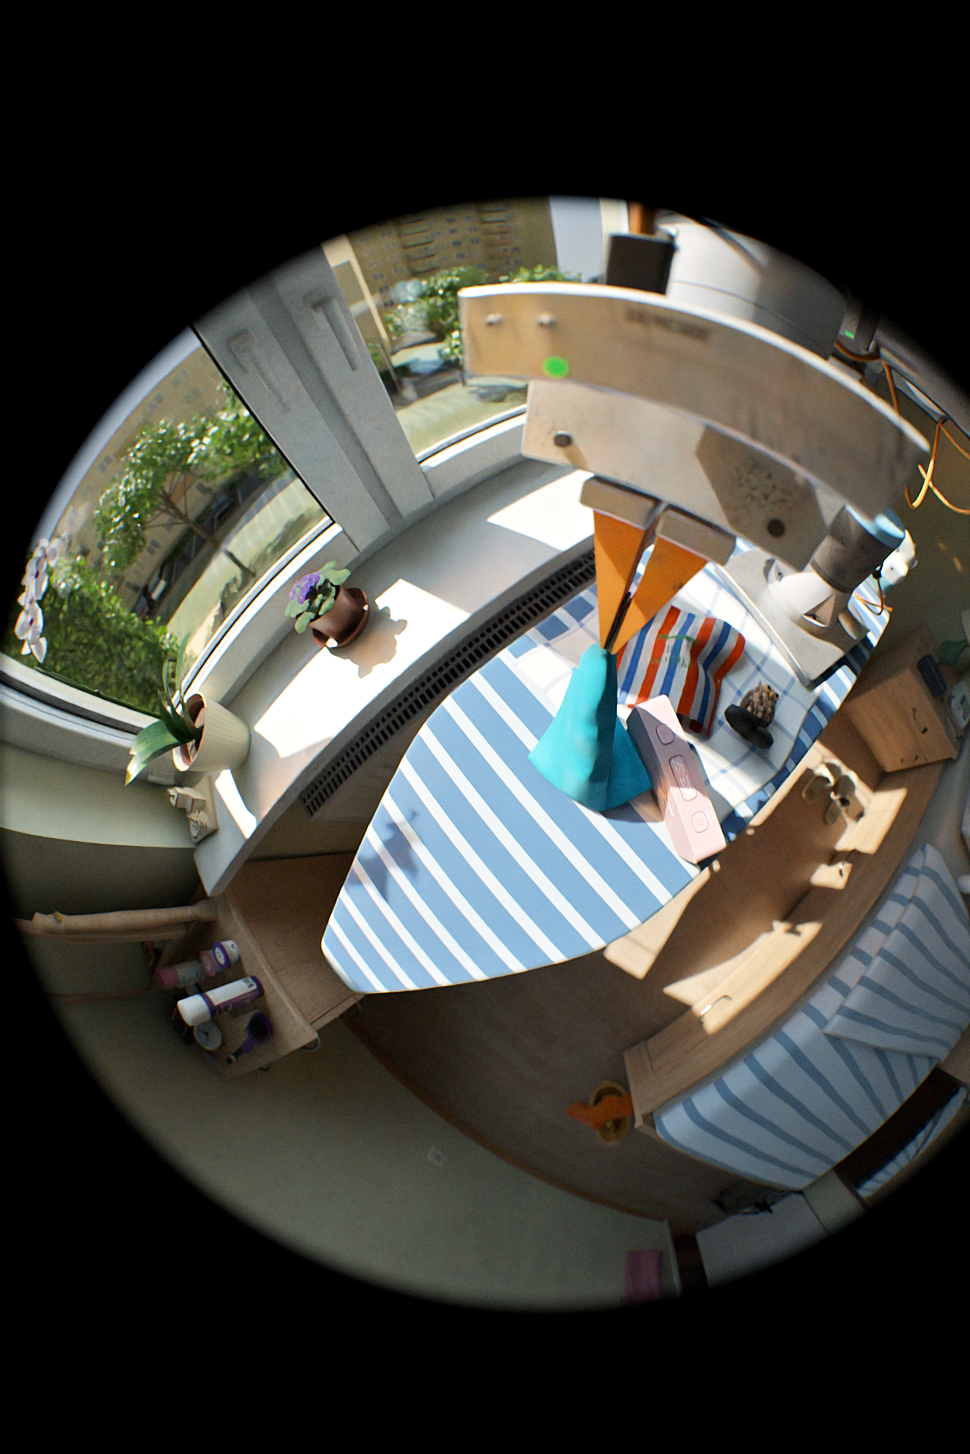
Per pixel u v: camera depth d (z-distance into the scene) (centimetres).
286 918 60.8
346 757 58.4
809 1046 53.2
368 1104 77.6
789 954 88.6
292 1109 49.7
